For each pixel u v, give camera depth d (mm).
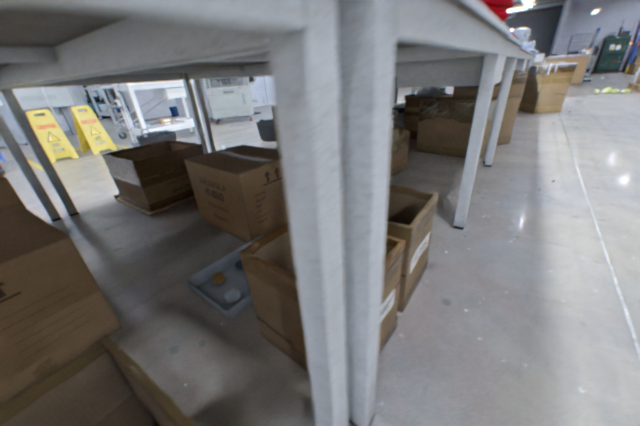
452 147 2612
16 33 467
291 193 319
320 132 273
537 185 1917
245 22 186
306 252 348
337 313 407
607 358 794
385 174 385
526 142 2959
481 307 983
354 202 391
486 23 706
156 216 1837
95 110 8272
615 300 979
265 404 735
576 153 2511
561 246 1276
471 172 1312
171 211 1895
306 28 226
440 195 1862
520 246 1294
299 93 255
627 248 1236
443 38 462
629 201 1630
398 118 4903
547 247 1275
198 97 2486
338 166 316
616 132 3106
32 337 794
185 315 1035
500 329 898
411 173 2285
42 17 382
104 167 3089
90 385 520
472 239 1370
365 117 328
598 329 879
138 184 1801
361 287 455
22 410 444
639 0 12601
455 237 1396
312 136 268
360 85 316
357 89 320
